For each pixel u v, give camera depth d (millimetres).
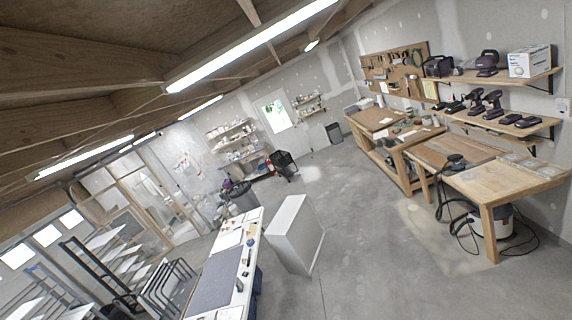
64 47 672
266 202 4930
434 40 2222
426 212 2731
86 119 1283
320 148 6196
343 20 3179
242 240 2786
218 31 1370
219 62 1110
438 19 2048
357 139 4753
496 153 1925
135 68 962
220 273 2415
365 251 2651
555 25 1220
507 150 1926
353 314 2099
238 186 4909
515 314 1580
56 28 641
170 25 993
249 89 5755
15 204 3405
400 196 3181
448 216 2540
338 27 3671
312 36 2986
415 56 2612
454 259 2107
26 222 3496
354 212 3336
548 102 1432
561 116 1391
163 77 1151
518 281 1735
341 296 2307
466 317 1696
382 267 2377
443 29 2043
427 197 2779
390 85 3499
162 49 1214
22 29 577
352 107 4869
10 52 526
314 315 2262
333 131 5834
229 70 2557
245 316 1813
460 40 1910
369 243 2725
